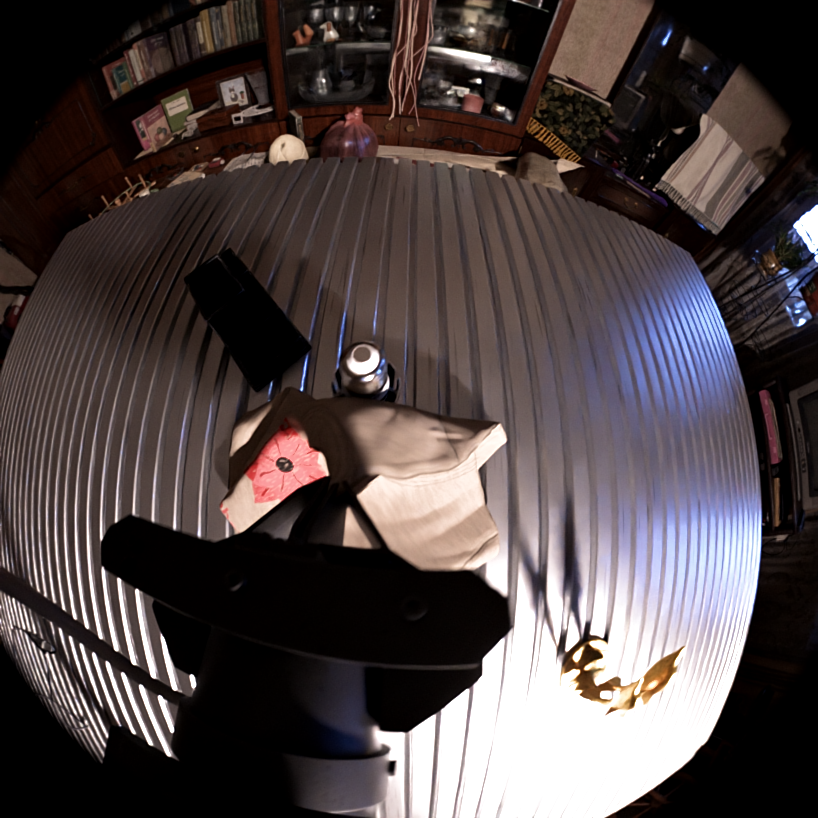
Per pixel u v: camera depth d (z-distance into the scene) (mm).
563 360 291
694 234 1014
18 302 756
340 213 328
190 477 215
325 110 697
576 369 300
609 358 301
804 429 522
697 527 252
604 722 166
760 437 909
